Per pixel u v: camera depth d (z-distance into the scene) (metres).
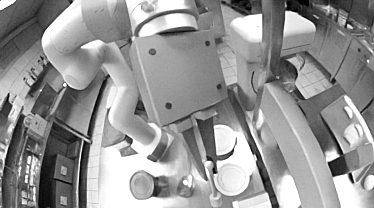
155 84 0.112
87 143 1.957
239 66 0.676
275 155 0.440
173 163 0.509
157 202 0.429
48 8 1.066
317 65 1.538
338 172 0.229
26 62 1.010
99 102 2.535
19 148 0.724
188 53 0.127
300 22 0.397
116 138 0.546
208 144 0.171
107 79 3.013
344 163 0.210
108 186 0.508
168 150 0.546
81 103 1.908
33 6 0.659
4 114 0.530
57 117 1.314
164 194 0.443
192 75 0.131
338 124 0.388
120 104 0.365
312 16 1.108
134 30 0.114
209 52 0.141
